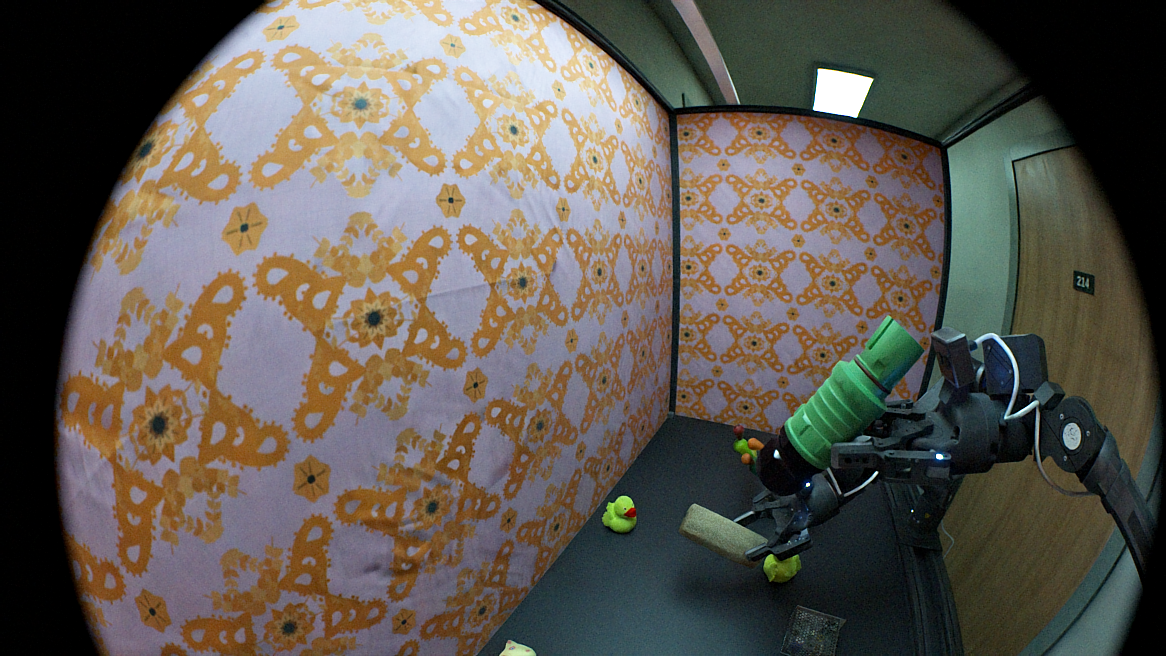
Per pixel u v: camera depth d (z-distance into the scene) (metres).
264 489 0.182
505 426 0.462
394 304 0.271
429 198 0.262
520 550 0.549
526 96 0.304
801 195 0.699
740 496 0.815
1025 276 0.450
